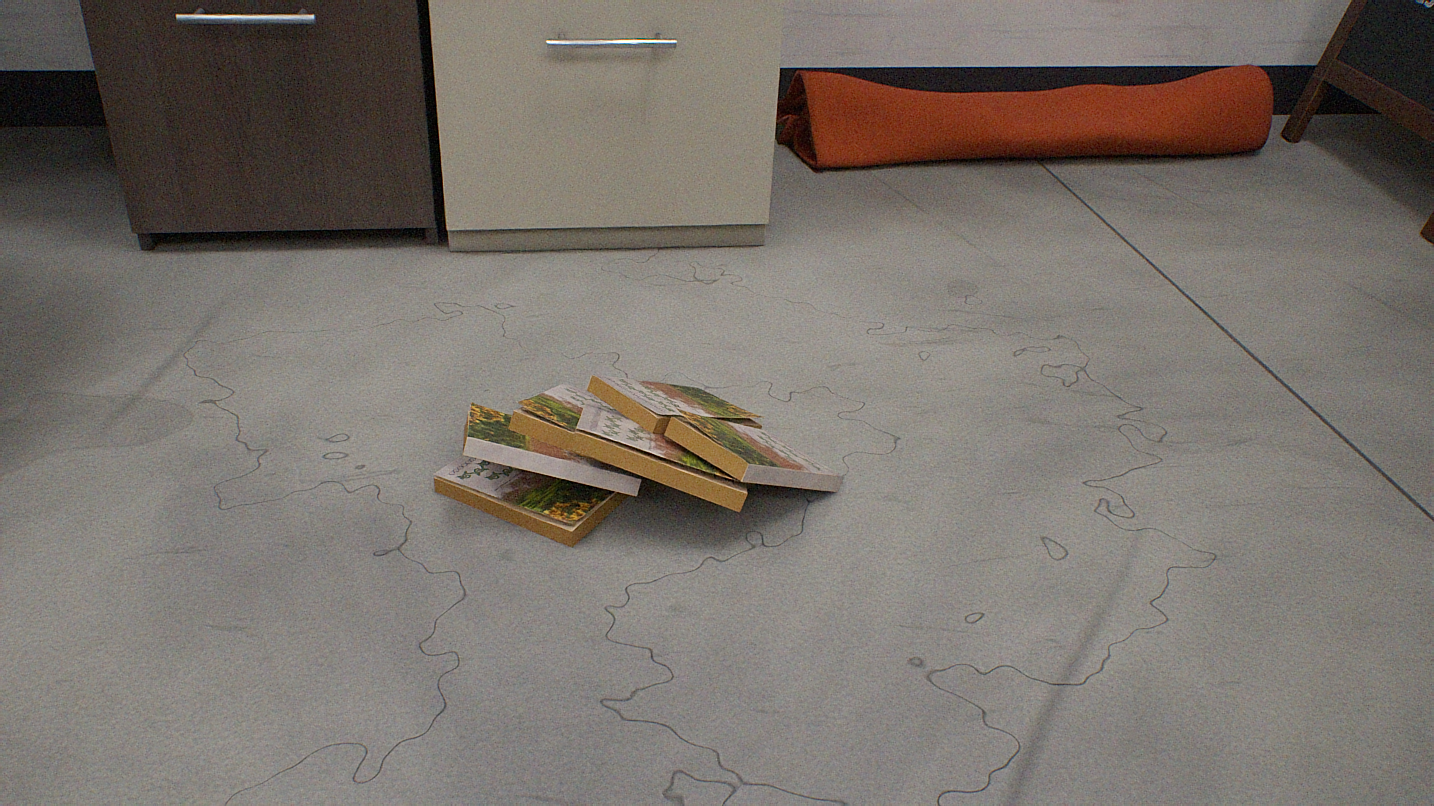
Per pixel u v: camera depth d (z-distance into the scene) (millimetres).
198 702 946
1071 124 2072
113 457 1237
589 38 1556
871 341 1511
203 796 866
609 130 1623
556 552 1123
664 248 1744
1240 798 893
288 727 926
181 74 1546
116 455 1241
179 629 1017
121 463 1228
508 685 972
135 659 985
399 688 965
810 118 2033
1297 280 1711
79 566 1085
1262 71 2132
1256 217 1920
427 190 1667
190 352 1434
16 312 1510
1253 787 902
